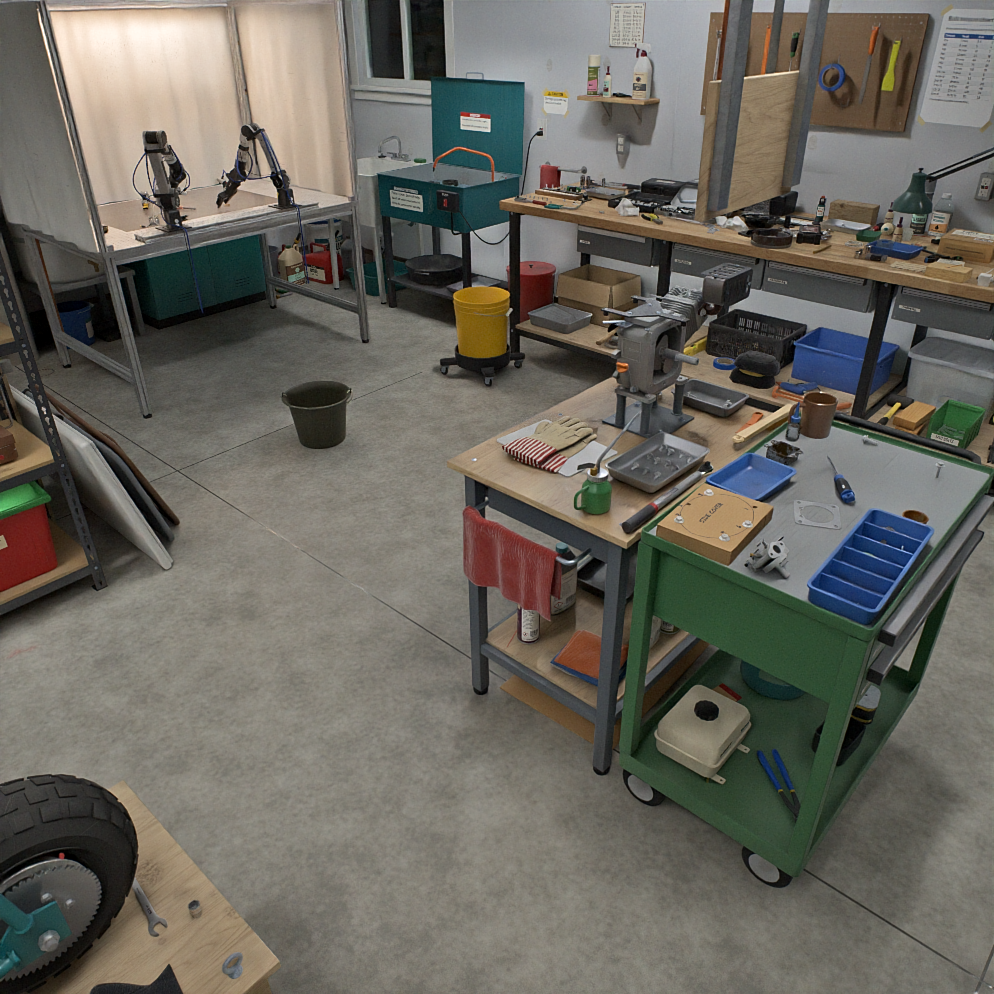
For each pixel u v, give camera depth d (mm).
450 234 5736
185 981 1304
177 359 4850
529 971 1754
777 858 1782
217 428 4046
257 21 4675
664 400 2361
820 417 2013
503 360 4475
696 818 2081
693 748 1966
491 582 2055
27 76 3498
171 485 3569
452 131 5274
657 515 1835
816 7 1483
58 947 1227
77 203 3610
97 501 3111
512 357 4573
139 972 1317
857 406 3460
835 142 3787
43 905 1180
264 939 1821
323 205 4505
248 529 3261
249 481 3590
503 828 2064
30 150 3733
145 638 2703
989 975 1726
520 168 5013
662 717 2165
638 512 1797
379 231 5763
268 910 1880
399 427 4029
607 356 4281
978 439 3377
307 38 4427
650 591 1742
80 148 3476
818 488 1837
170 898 1429
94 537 3224
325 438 3809
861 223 3679
